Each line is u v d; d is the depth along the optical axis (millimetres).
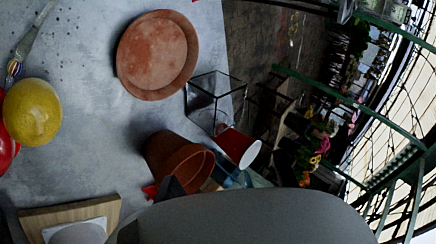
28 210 165
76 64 163
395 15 593
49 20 117
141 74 228
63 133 184
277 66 2339
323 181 7264
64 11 124
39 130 107
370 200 2097
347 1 755
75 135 199
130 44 195
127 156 285
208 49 300
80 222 235
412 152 1319
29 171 159
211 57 315
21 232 162
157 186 251
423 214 1124
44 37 122
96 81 191
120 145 264
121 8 168
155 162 263
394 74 4126
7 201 137
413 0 2337
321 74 5065
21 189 154
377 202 2782
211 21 271
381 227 1366
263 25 1811
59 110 129
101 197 275
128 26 186
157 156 265
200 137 417
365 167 5264
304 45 3027
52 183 193
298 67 3314
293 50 2736
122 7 168
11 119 89
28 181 161
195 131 391
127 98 236
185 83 274
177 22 222
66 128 185
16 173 144
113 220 305
